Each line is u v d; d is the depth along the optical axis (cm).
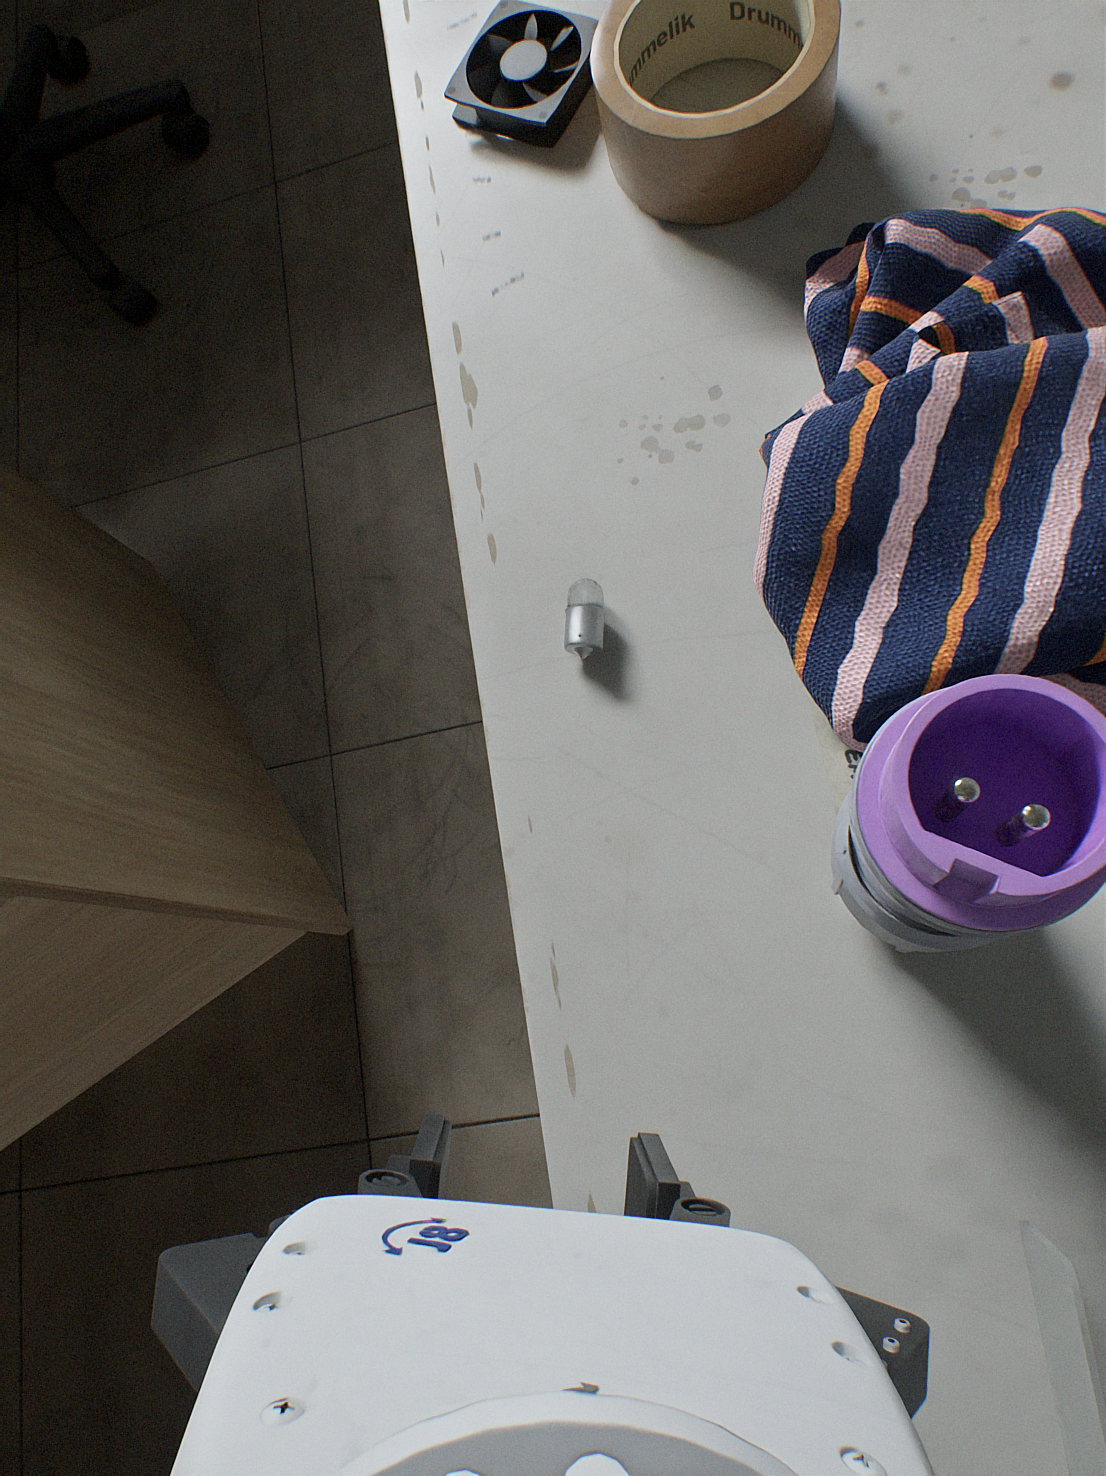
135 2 169.6
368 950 118.1
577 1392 9.6
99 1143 119.9
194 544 138.6
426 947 116.5
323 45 156.7
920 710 21.1
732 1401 12.1
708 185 42.2
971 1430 31.3
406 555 130.3
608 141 43.9
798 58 39.8
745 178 41.9
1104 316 37.9
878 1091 34.3
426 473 132.7
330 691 127.9
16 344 156.2
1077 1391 27.6
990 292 37.6
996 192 41.7
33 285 158.5
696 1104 35.6
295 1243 16.2
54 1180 120.0
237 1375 12.3
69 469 147.2
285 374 142.4
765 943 36.4
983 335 37.6
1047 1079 33.2
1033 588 34.2
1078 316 37.9
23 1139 122.3
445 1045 113.2
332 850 122.3
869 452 35.7
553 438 43.7
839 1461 11.4
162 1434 109.7
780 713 38.4
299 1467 10.5
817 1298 16.2
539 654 41.3
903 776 20.9
